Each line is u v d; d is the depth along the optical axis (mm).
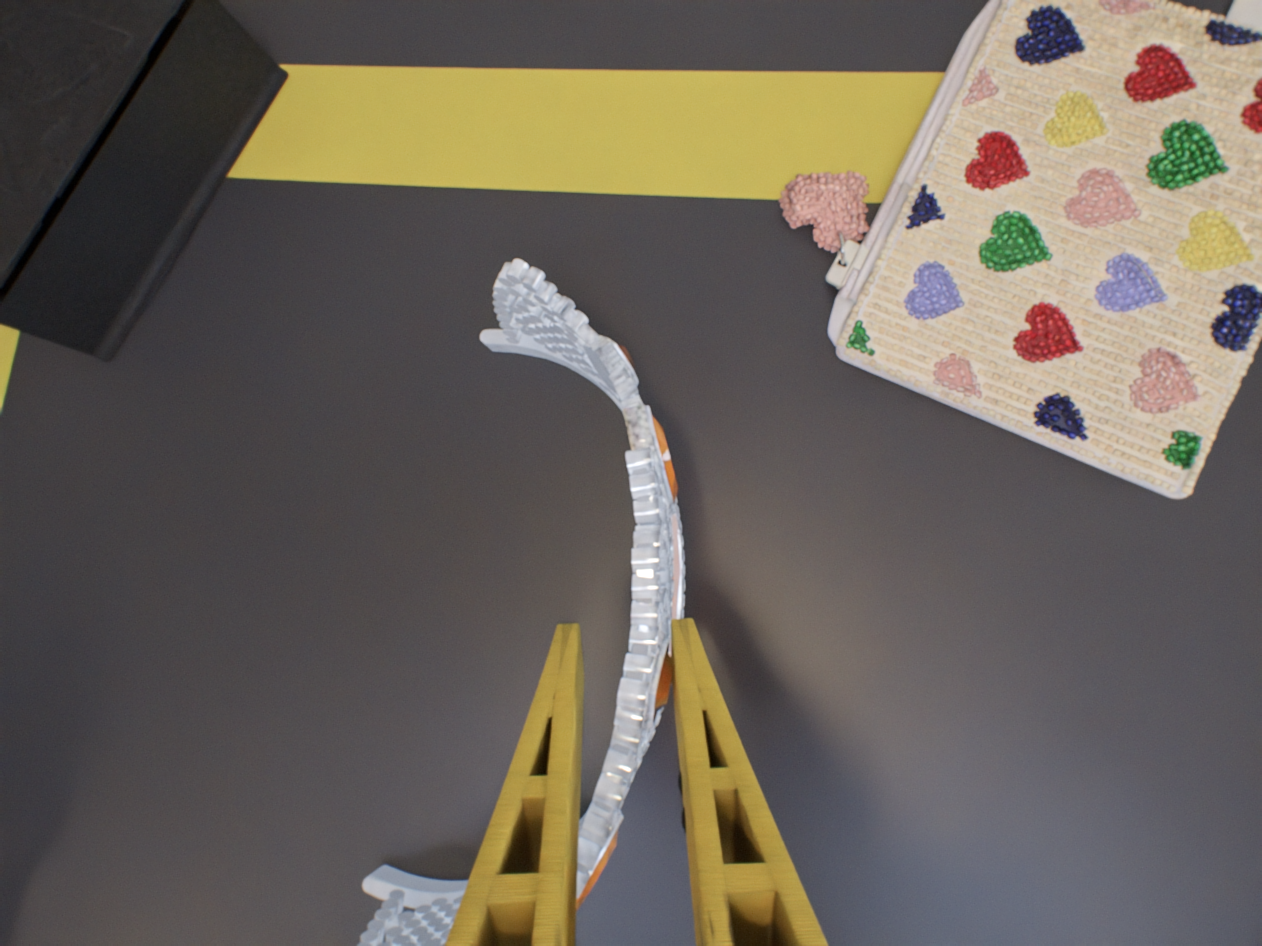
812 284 217
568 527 218
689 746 114
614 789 122
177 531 236
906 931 190
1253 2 208
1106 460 194
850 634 202
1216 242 194
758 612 206
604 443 220
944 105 211
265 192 249
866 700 199
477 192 238
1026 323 199
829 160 222
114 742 229
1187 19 206
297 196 247
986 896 189
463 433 227
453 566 221
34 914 225
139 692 230
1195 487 195
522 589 217
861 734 198
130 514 239
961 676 197
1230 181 196
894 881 192
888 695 199
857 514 206
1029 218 201
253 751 222
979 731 194
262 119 253
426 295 235
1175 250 196
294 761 220
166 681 229
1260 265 193
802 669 203
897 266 206
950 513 203
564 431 222
